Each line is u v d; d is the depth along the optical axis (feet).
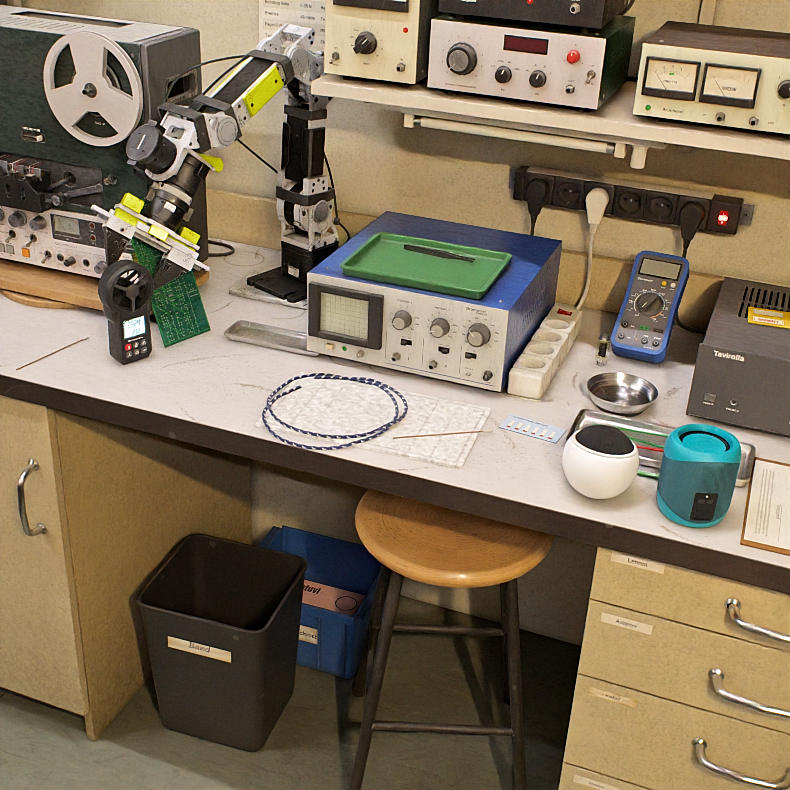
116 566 6.681
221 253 7.134
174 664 6.647
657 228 6.355
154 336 6.049
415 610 8.149
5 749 6.801
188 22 6.879
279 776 6.708
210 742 6.924
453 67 5.275
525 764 6.878
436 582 5.601
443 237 6.219
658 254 6.136
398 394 5.520
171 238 5.689
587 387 5.523
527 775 6.800
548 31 5.126
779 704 4.819
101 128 5.856
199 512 7.590
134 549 6.845
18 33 5.789
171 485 7.124
